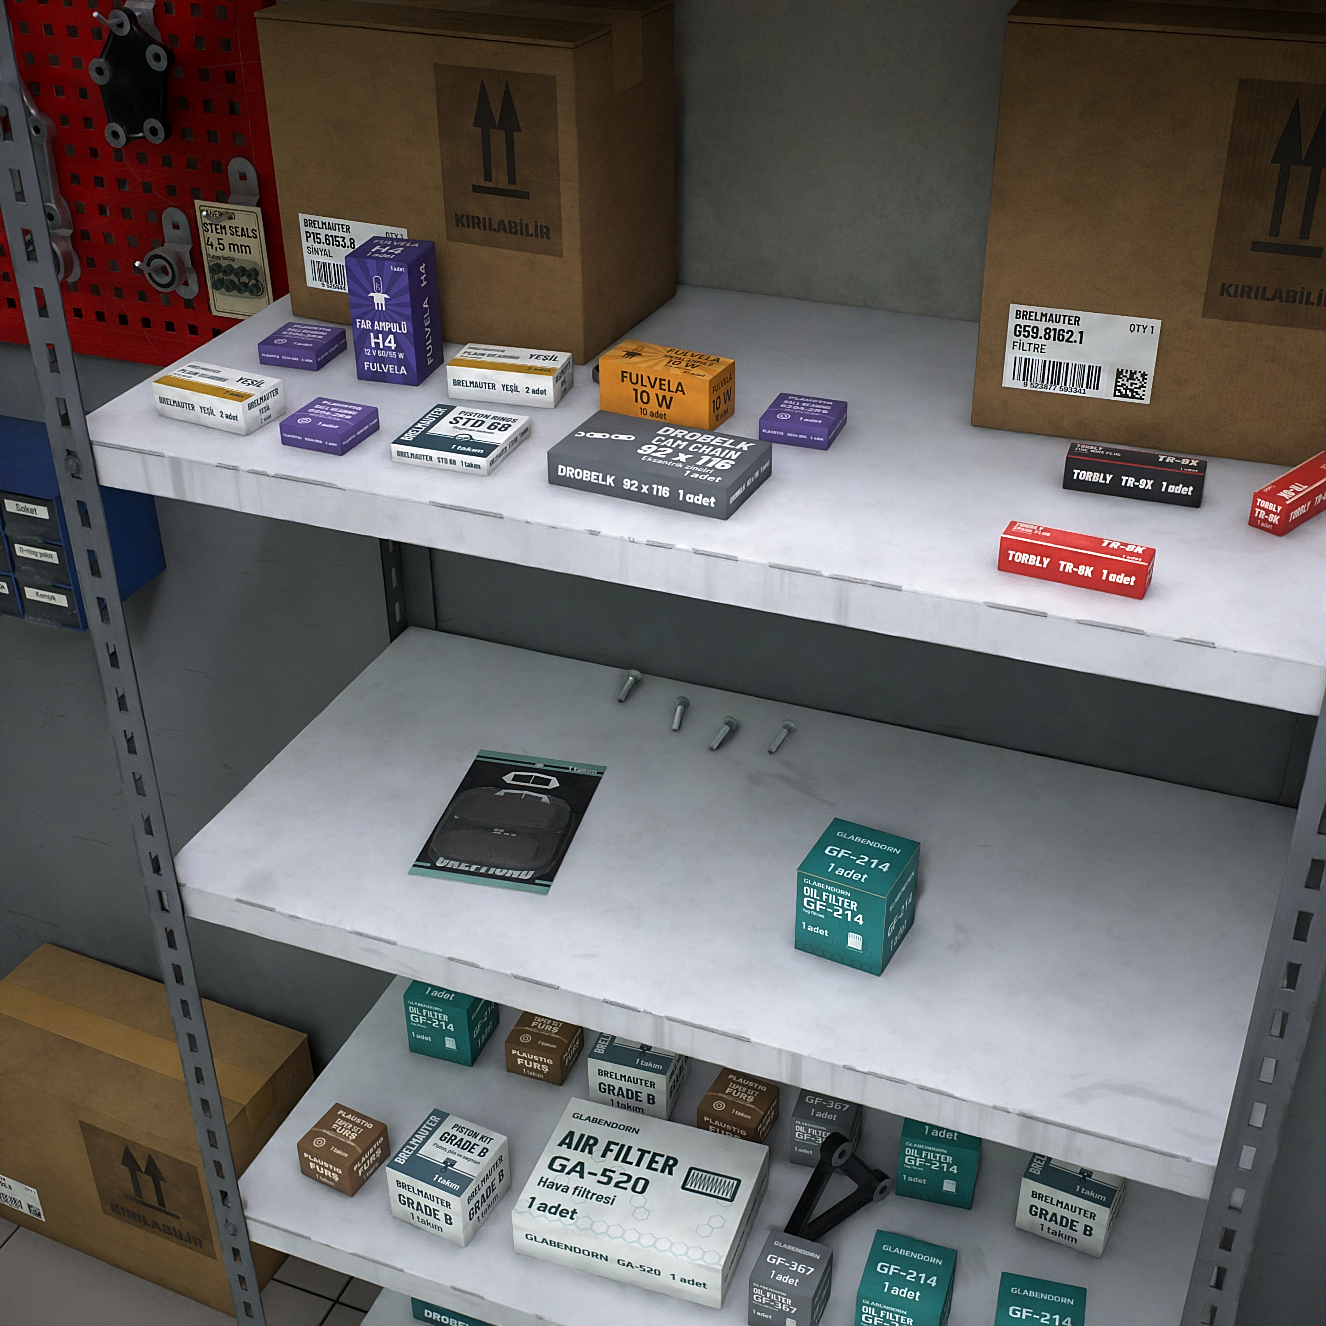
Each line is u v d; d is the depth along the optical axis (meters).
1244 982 1.329
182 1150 2.021
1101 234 1.137
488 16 1.282
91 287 1.744
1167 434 1.191
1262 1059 1.110
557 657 1.737
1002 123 1.122
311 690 1.909
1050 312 1.174
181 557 1.883
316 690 1.907
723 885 1.433
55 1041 2.157
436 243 1.336
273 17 1.300
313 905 1.415
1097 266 1.149
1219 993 1.319
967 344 1.368
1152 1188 1.668
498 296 1.336
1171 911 1.400
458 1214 1.593
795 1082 1.286
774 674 1.667
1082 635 1.011
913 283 1.421
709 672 1.695
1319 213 1.087
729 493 1.107
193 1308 2.177
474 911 1.407
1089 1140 1.207
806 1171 1.690
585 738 1.616
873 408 1.264
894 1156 1.705
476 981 1.363
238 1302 1.724
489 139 1.272
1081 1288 1.475
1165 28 1.062
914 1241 1.519
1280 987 1.077
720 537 1.096
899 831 1.493
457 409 1.233
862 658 1.621
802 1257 1.525
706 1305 1.558
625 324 1.384
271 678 1.923
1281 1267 1.800
